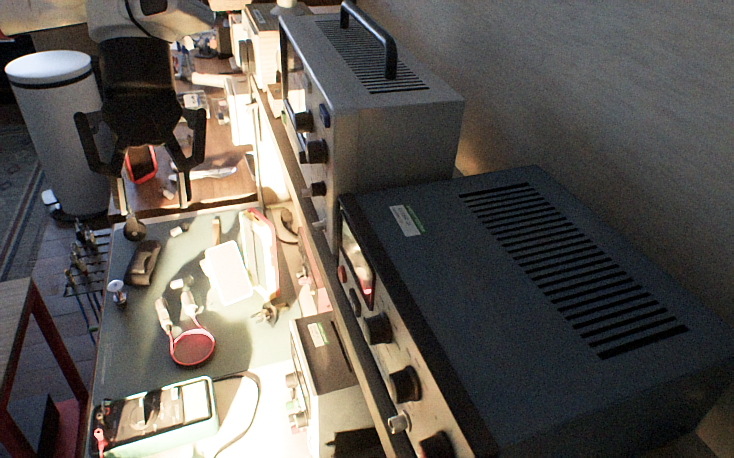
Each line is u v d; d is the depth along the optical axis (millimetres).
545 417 249
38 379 1634
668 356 284
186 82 1731
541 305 314
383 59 498
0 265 2061
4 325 1042
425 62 764
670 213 384
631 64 398
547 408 254
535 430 243
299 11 850
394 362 334
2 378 938
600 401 258
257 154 948
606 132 435
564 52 470
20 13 604
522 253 355
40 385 1616
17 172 2653
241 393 782
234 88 925
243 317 908
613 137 428
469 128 666
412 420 317
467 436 238
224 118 951
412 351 297
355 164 421
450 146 444
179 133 1489
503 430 243
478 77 625
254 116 902
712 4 329
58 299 1927
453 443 259
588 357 281
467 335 291
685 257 377
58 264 2089
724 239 345
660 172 388
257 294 957
